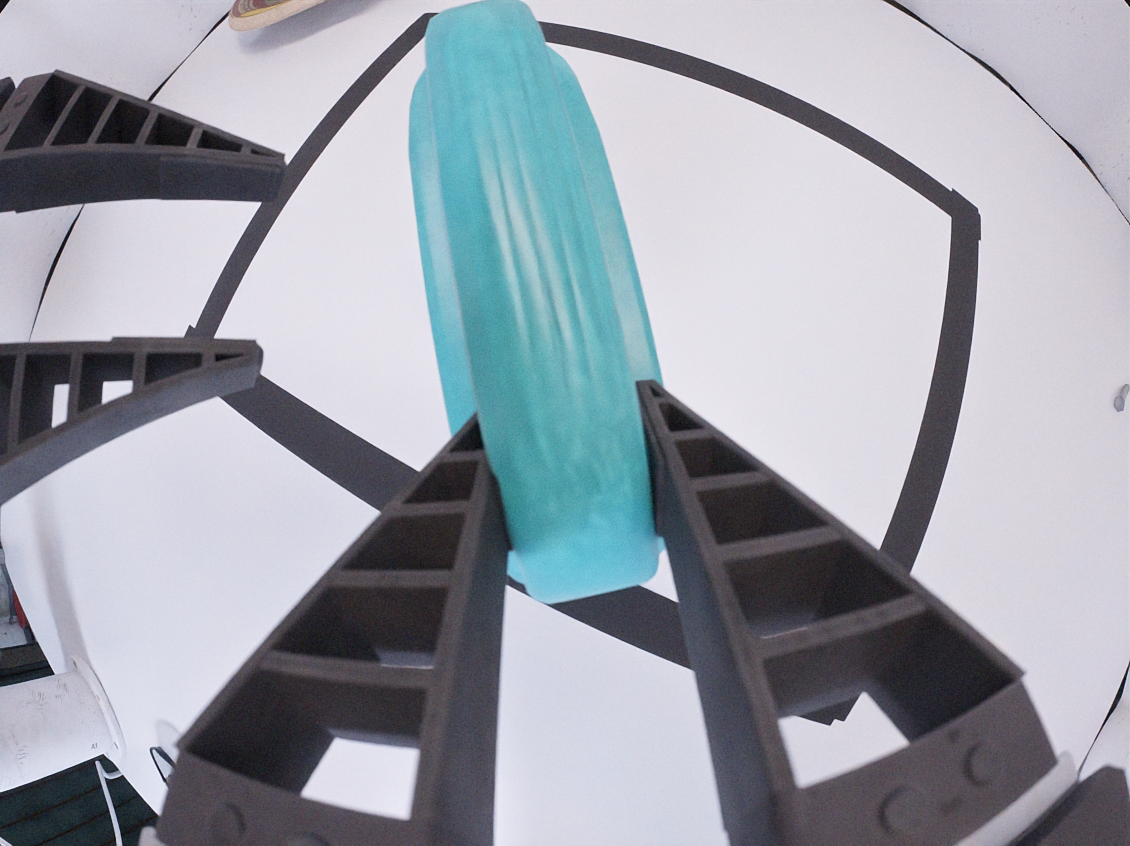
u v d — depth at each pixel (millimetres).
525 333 63
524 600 207
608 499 67
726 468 70
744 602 53
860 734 182
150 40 239
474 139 62
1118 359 181
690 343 214
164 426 236
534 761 196
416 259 230
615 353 65
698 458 74
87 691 205
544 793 193
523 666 203
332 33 273
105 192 53
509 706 201
